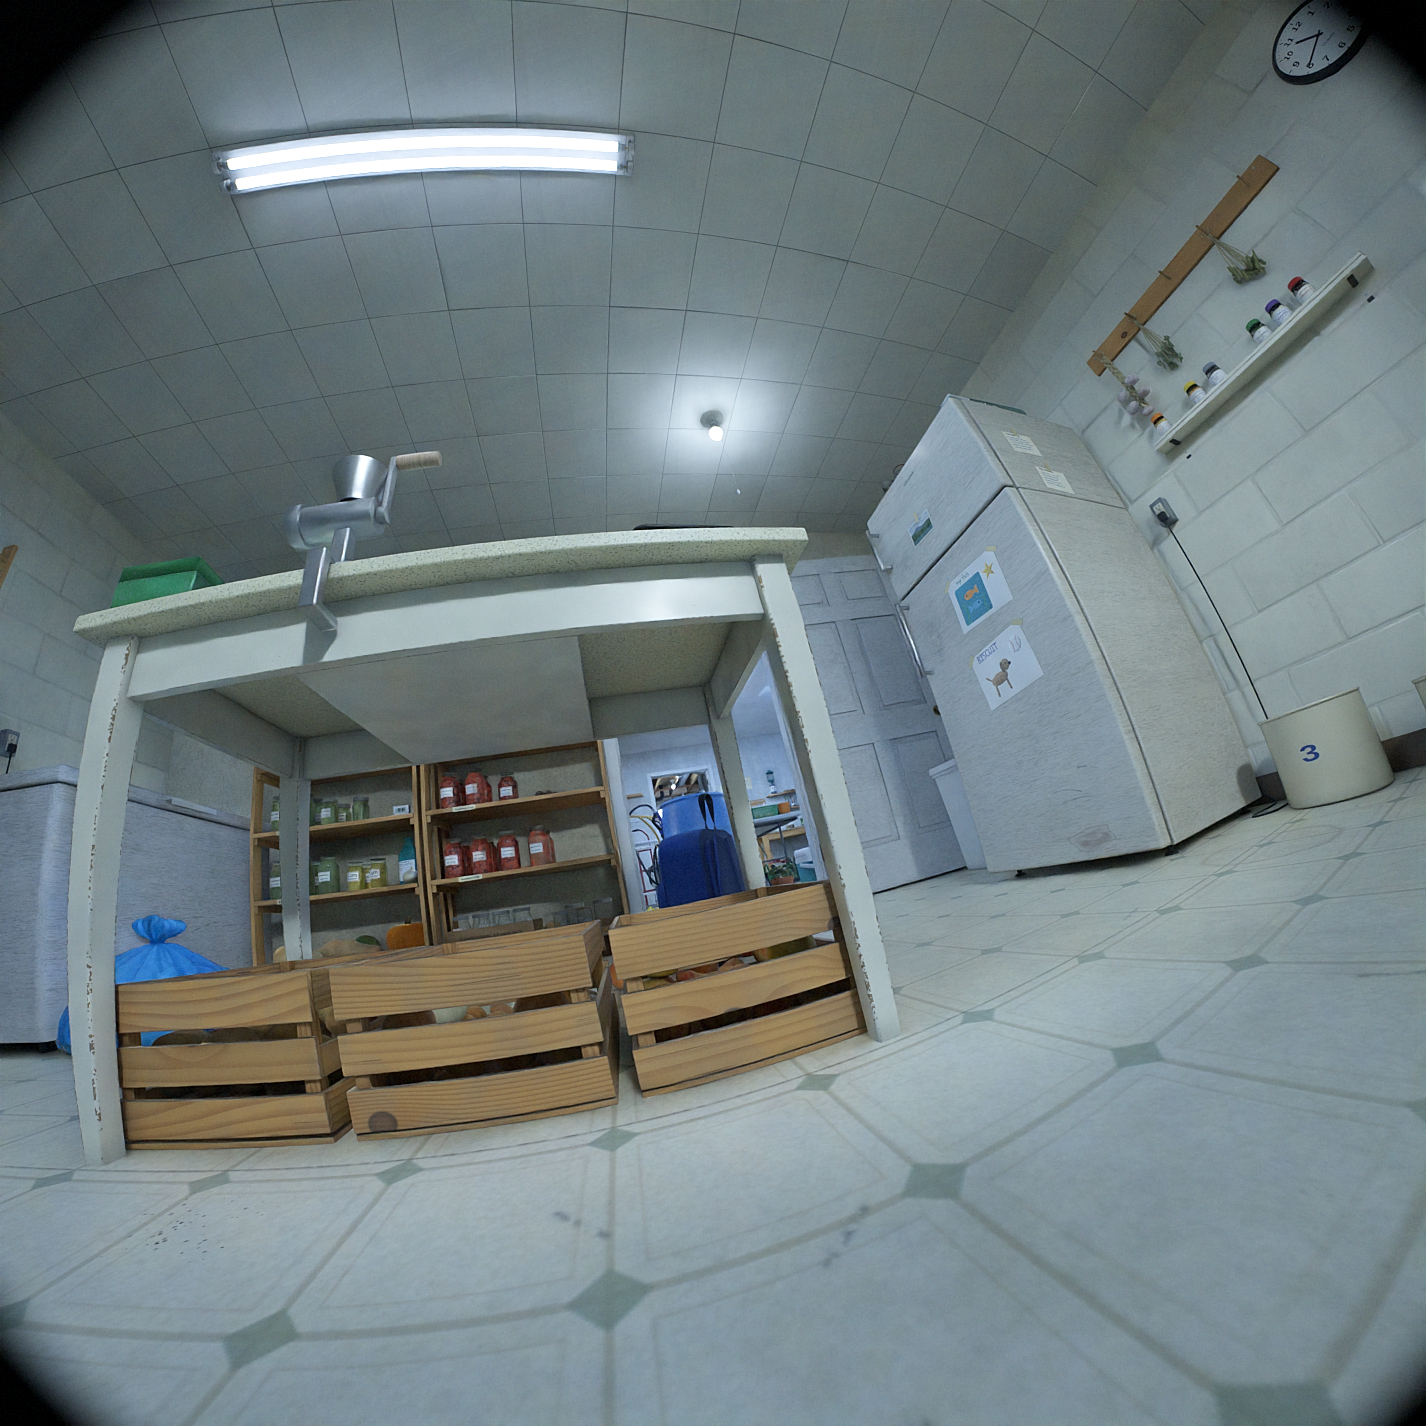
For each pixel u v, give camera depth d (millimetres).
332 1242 241
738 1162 345
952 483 1525
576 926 924
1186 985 402
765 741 8192
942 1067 433
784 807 4659
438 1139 429
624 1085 561
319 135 725
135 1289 149
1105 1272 148
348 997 467
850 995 601
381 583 577
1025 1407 101
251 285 1004
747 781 7896
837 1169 308
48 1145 290
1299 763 909
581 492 2447
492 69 726
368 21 532
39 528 1102
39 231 544
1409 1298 66
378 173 861
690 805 3501
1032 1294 152
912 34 757
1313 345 794
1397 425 676
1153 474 1392
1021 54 781
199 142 601
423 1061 466
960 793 2271
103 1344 104
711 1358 157
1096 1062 340
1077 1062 352
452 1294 203
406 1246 247
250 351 1194
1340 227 607
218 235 829
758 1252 232
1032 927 873
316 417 1548
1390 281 567
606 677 1030
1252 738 1229
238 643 524
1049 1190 218
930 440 1574
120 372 1011
